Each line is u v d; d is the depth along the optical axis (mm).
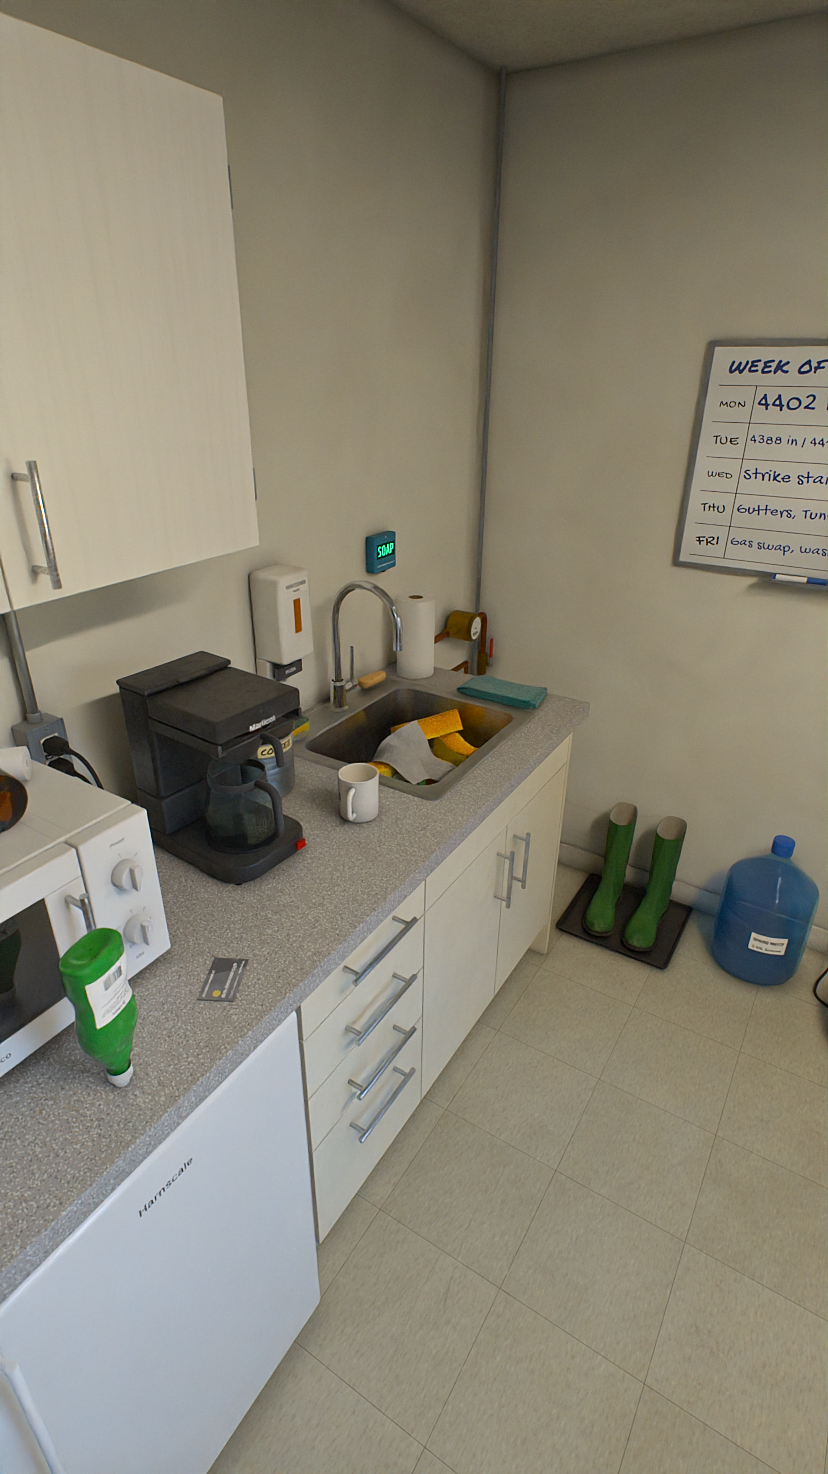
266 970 1134
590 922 2527
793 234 1823
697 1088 2004
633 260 2025
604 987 2327
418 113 1787
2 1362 779
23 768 1083
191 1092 950
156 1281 1007
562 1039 2147
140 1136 890
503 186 2128
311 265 1615
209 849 1347
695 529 2185
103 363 948
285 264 1553
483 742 2053
